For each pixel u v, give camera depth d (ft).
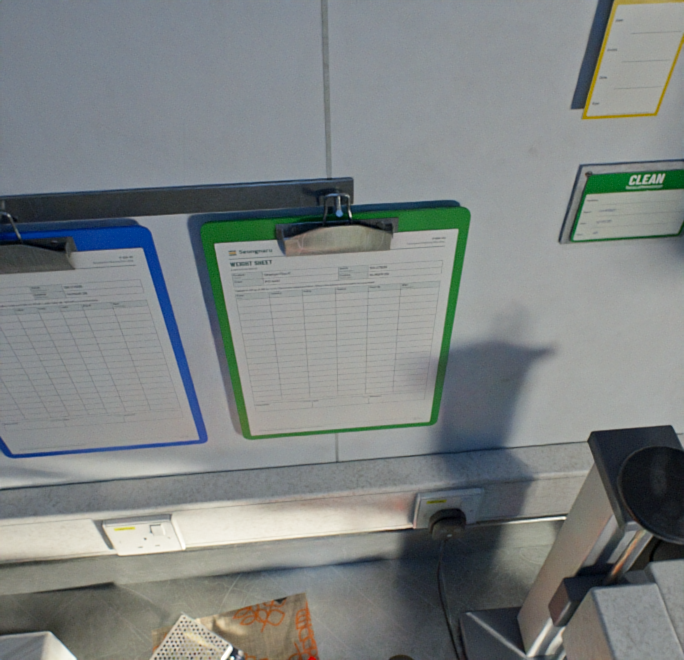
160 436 2.633
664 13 1.588
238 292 2.108
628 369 2.674
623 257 2.217
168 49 1.578
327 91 1.691
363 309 2.217
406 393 2.579
